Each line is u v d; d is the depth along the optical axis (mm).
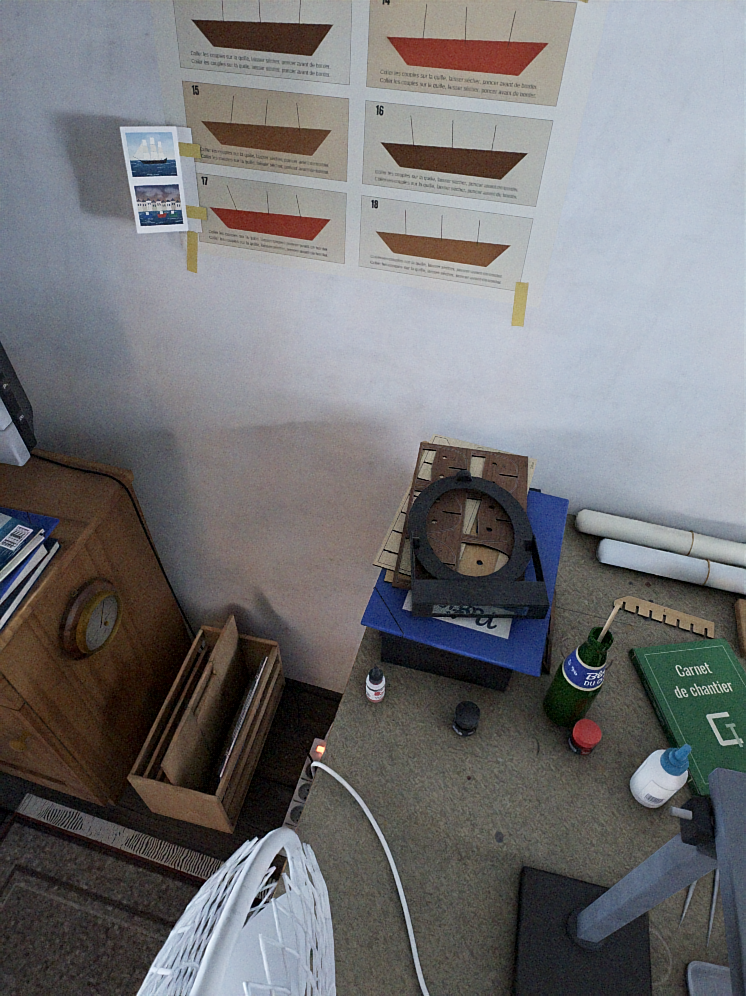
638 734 872
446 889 744
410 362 1084
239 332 1143
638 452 1066
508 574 875
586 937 679
